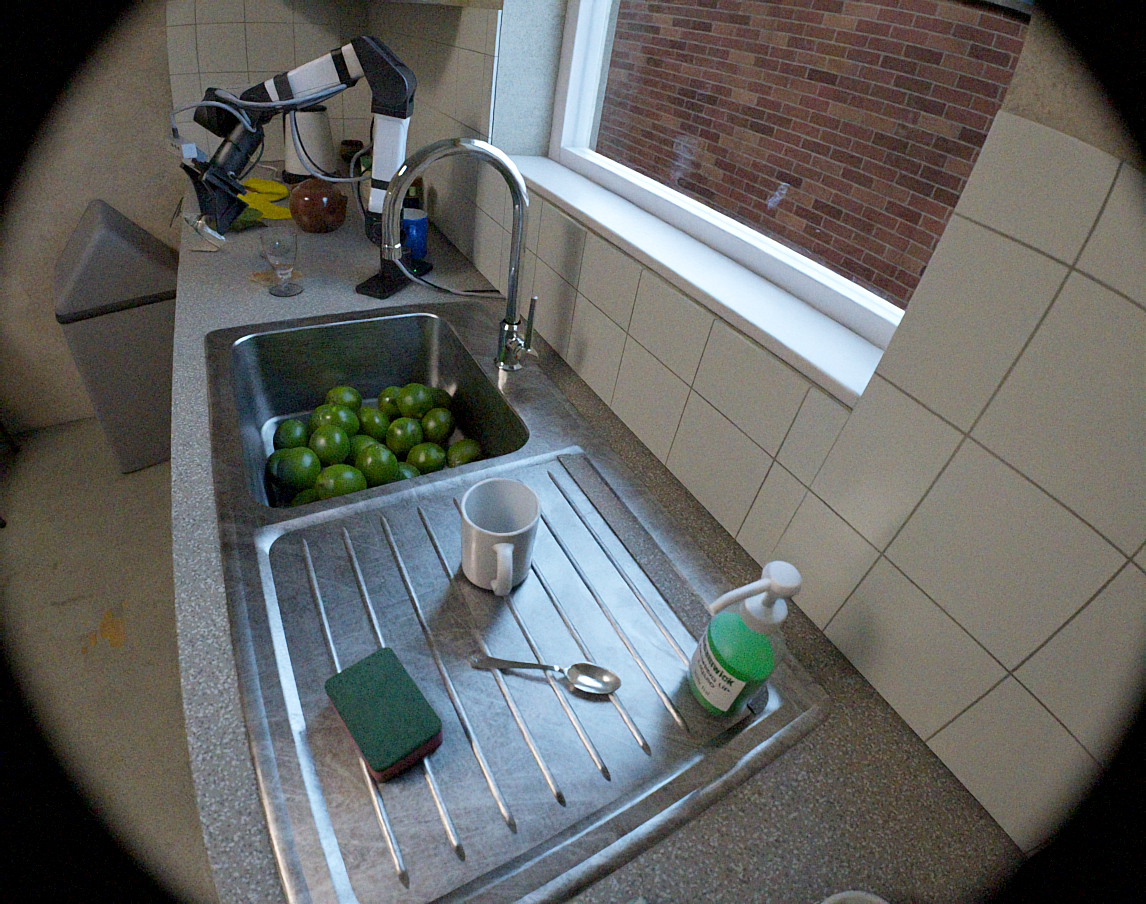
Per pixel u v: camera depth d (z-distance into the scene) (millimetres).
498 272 1145
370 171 1413
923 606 483
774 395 589
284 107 838
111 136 1444
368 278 1121
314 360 969
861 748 493
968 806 452
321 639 505
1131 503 324
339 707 427
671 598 605
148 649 1284
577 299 896
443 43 1152
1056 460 366
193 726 413
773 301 667
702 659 489
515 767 444
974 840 425
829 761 480
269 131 1691
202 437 682
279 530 592
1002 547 412
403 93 882
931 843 423
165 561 1498
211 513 591
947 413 433
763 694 528
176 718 1171
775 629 429
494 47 956
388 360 1048
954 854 415
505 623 553
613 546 657
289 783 395
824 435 545
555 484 725
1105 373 327
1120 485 329
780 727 500
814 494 570
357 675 451
